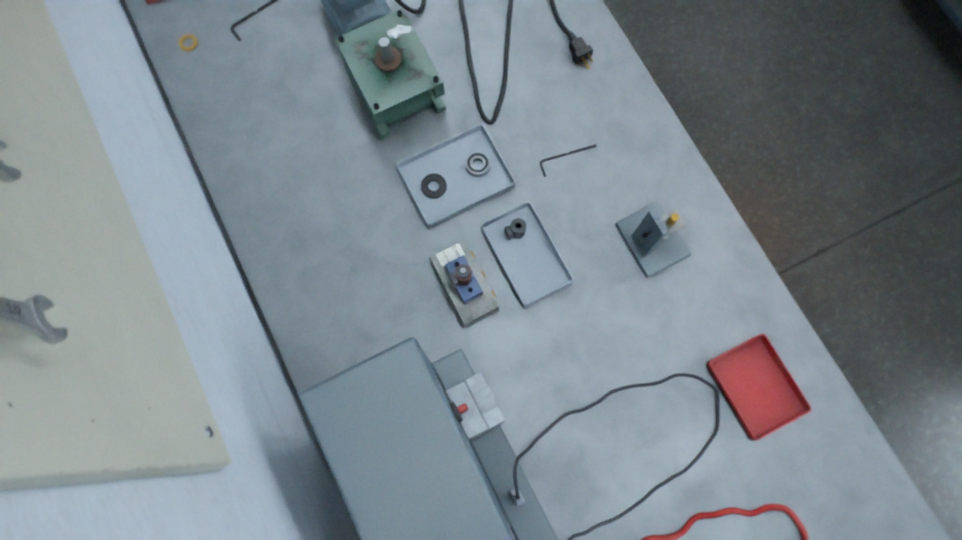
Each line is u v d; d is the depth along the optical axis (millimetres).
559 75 1166
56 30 786
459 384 886
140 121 951
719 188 1114
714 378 1029
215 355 772
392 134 1137
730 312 1061
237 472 665
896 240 2033
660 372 1037
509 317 1058
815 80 2169
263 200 1106
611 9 2234
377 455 716
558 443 1010
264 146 1131
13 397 359
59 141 587
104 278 540
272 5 1199
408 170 1117
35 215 480
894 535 979
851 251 2024
